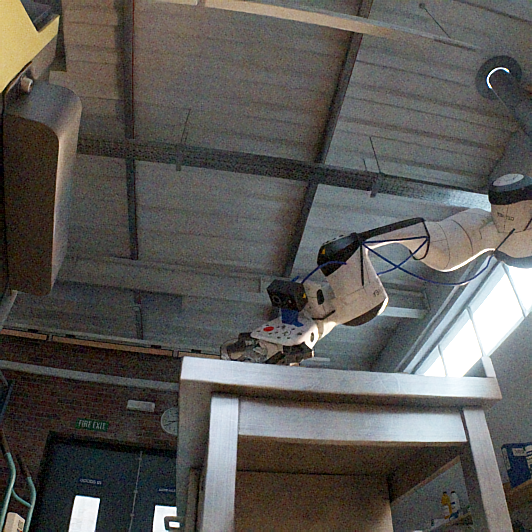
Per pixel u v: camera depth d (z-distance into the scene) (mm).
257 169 3336
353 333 5725
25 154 396
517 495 2639
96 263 4585
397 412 671
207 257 4731
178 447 813
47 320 5568
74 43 3088
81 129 3622
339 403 668
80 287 5433
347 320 953
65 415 5289
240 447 806
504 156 3716
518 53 3105
